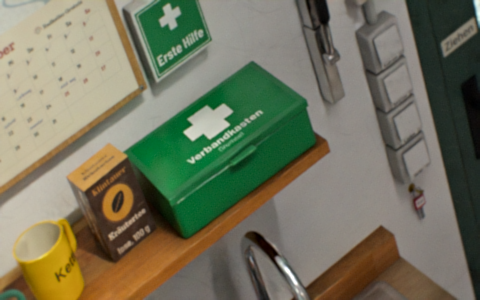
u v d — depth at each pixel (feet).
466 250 7.952
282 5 6.468
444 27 7.210
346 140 7.049
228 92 6.095
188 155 5.796
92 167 5.679
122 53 5.886
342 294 7.236
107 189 5.634
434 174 7.561
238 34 6.369
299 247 7.120
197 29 6.082
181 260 5.683
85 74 5.809
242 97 6.015
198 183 5.639
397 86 6.917
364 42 6.756
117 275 5.717
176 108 6.303
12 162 5.745
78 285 5.672
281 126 5.790
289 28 6.545
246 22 6.372
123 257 5.806
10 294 5.479
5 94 5.607
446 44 7.263
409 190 7.473
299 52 6.638
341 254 7.334
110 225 5.706
